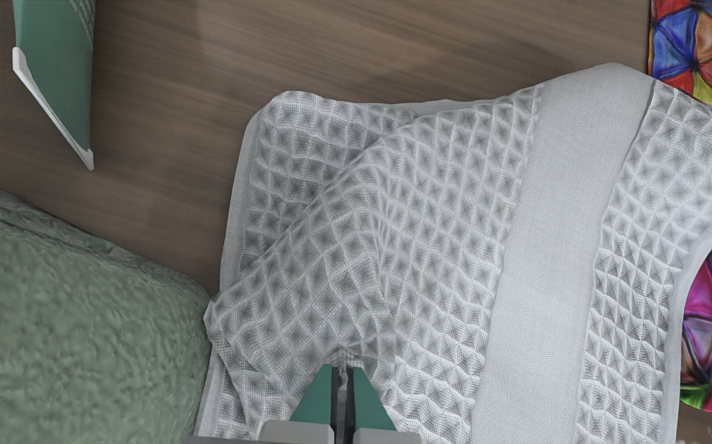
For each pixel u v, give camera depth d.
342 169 0.206
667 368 0.216
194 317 0.179
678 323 0.221
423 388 0.195
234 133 0.218
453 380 0.197
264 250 0.205
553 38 0.246
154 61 0.220
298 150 0.204
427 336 0.197
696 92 0.248
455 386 0.197
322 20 0.234
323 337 0.169
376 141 0.210
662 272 0.220
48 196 0.204
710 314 0.227
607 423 0.206
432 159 0.195
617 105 0.205
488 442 0.194
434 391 0.196
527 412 0.196
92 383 0.156
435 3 0.242
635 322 0.217
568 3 0.251
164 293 0.173
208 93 0.220
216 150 0.215
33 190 0.203
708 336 0.224
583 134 0.204
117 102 0.214
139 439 0.163
